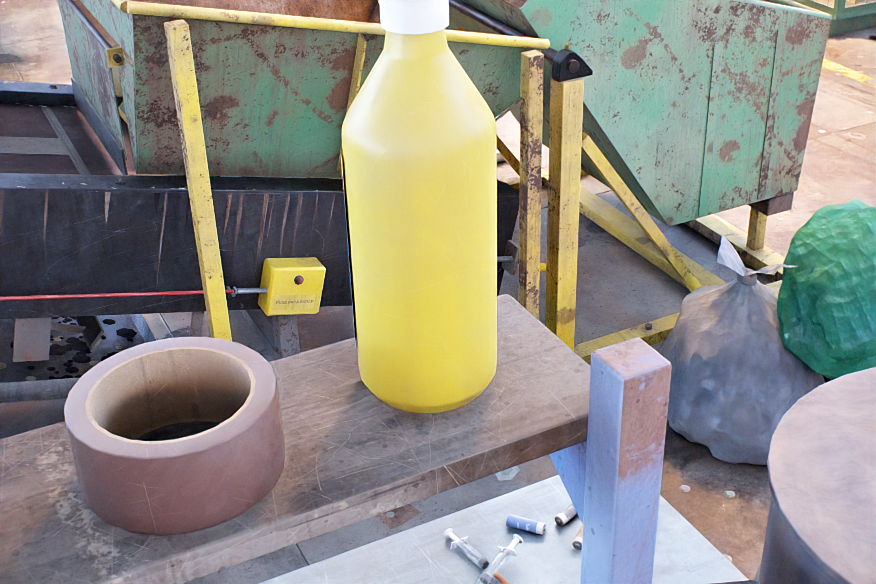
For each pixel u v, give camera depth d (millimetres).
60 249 2549
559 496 1518
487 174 554
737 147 3344
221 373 588
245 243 2755
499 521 1479
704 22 3084
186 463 515
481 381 609
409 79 530
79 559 520
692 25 3069
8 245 2490
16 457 585
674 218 3354
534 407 611
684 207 3353
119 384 576
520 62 2766
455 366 592
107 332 3117
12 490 563
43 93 3067
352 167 551
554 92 2809
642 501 606
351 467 572
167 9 2268
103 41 2516
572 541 1444
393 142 531
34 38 5924
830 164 4345
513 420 602
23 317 2580
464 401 608
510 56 2737
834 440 1539
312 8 3445
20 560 520
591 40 2941
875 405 1603
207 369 590
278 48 2476
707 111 3229
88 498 545
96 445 518
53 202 2494
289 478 566
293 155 2772
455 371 593
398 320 576
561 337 3133
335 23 2446
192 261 2712
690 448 2906
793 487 1460
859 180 4220
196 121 2354
